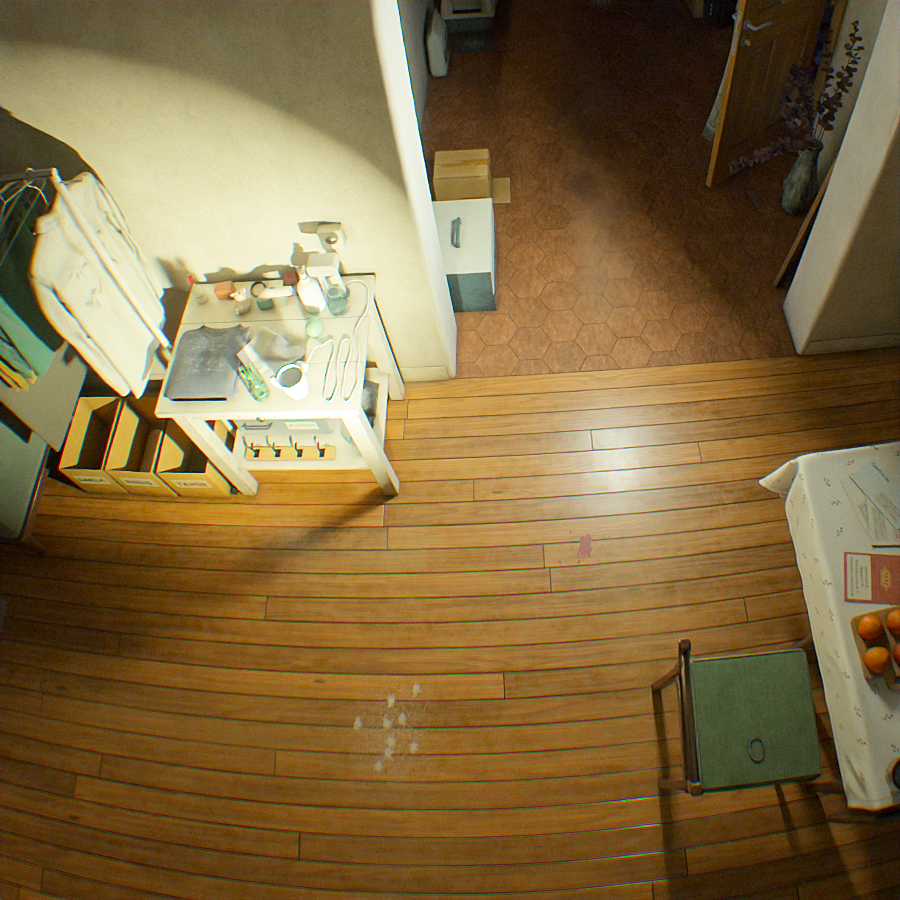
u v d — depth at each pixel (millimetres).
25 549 2378
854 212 2505
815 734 1723
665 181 3929
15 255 1904
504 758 2050
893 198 2408
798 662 1865
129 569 2389
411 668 2246
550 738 2102
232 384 2090
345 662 2243
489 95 4447
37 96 1725
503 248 3578
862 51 3198
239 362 2161
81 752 1881
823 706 2155
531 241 3613
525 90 4486
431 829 1874
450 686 2211
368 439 2310
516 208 3769
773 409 2983
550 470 2790
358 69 1834
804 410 2982
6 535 2155
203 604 2333
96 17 1578
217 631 2270
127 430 2622
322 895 1688
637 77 4606
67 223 1751
